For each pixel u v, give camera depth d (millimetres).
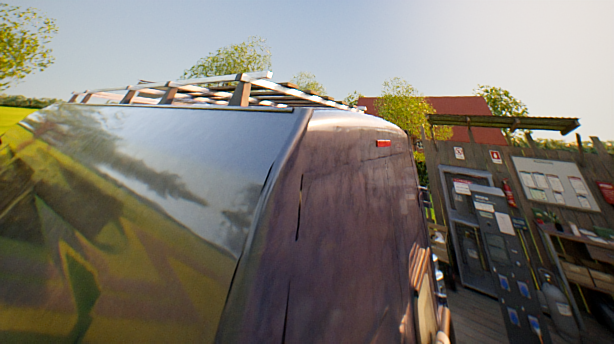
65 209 653
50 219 662
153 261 387
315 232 455
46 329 402
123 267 409
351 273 518
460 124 4374
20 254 612
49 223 651
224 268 319
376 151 926
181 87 1150
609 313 2292
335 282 462
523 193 3398
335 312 437
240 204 383
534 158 3524
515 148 3721
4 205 922
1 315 483
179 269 354
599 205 2969
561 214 3113
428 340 988
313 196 484
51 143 1202
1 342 431
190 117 749
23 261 582
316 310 398
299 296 376
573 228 2728
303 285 390
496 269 2146
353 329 469
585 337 2253
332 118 665
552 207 3180
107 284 400
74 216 604
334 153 615
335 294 452
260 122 562
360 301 518
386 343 579
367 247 616
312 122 560
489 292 2719
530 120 3532
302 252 410
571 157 3345
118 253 438
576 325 2238
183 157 555
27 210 784
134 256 414
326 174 551
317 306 403
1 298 522
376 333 545
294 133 481
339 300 457
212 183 448
